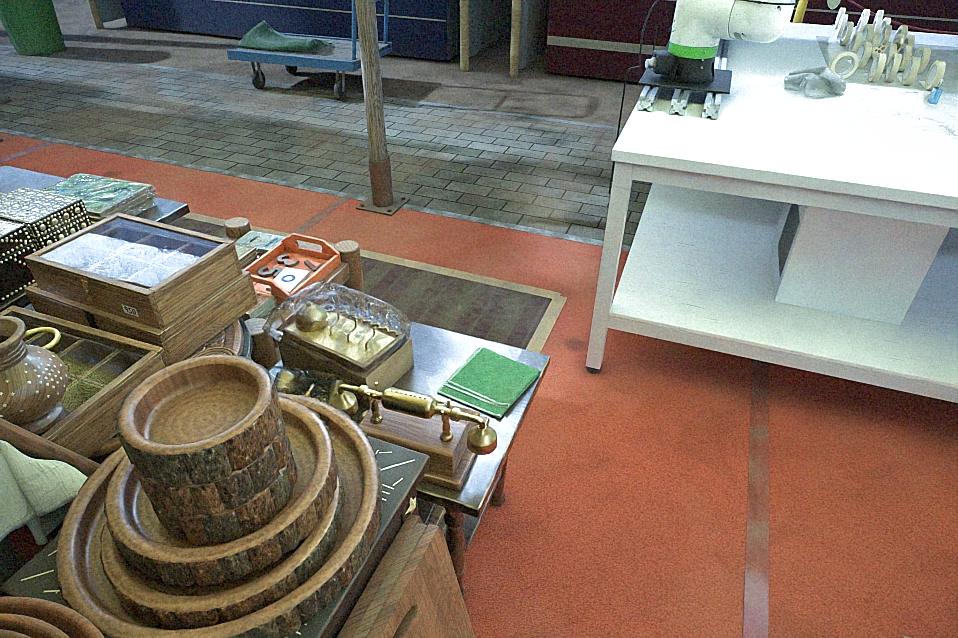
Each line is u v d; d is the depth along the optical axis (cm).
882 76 203.0
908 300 164.2
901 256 158.6
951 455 161.8
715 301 177.1
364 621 74.1
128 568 66.7
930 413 174.5
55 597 67.8
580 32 438.5
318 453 73.3
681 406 175.3
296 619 64.2
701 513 145.8
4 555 76.7
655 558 136.0
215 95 409.8
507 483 152.2
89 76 442.6
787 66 212.5
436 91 424.9
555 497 149.0
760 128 159.2
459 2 483.0
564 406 174.6
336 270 150.9
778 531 142.1
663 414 172.6
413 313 210.2
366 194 287.3
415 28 480.1
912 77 190.3
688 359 192.4
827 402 177.5
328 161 319.3
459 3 483.4
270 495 67.2
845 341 162.6
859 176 134.2
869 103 178.3
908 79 191.2
